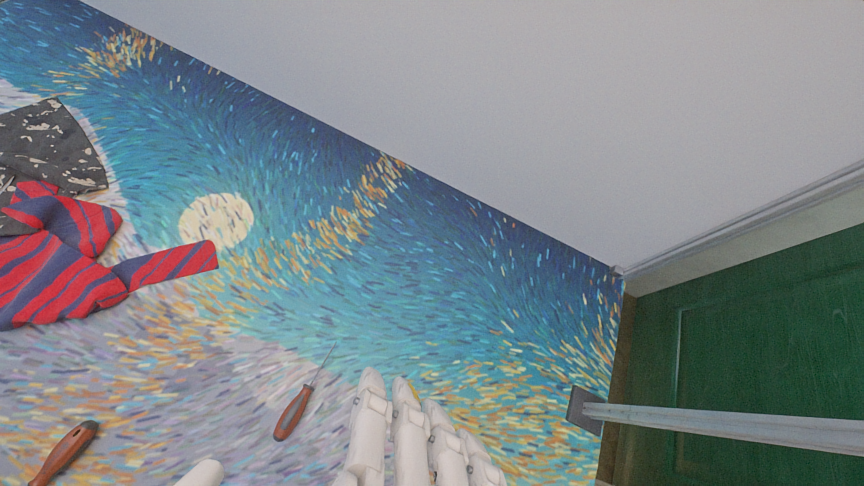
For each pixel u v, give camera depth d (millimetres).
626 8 322
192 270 507
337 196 615
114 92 615
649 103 385
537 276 628
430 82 491
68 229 495
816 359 771
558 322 596
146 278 484
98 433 405
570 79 401
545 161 522
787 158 370
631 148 441
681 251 529
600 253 652
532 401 527
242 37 580
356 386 486
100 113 591
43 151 538
